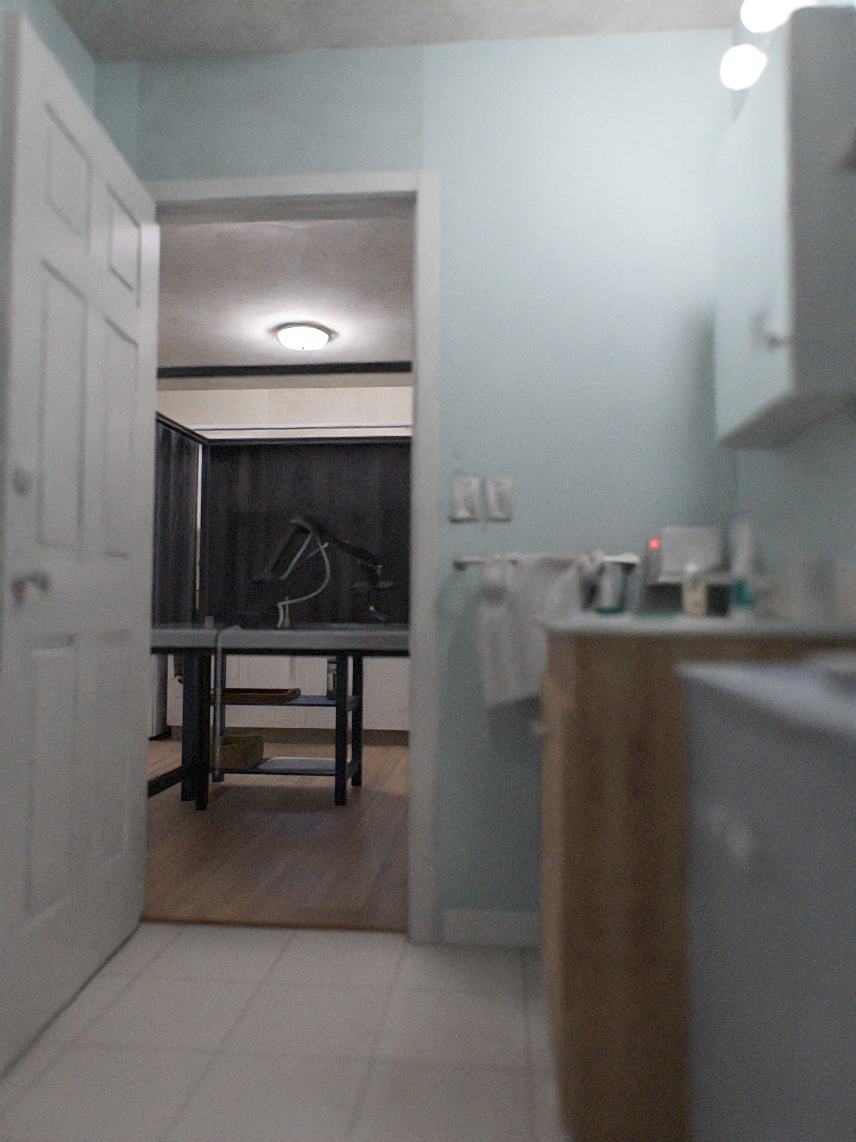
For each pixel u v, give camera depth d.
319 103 2.323
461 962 2.057
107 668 2.024
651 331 2.210
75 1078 1.543
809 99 1.389
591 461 2.208
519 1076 1.559
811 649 1.231
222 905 2.437
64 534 1.781
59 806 1.766
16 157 1.562
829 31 1.391
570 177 2.249
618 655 1.256
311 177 2.298
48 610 1.705
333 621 3.598
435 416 2.235
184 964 2.035
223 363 5.359
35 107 1.635
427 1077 1.554
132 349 2.192
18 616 1.581
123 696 2.131
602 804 1.248
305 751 5.022
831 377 1.364
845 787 0.633
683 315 2.204
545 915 1.691
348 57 2.322
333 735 5.293
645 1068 1.224
